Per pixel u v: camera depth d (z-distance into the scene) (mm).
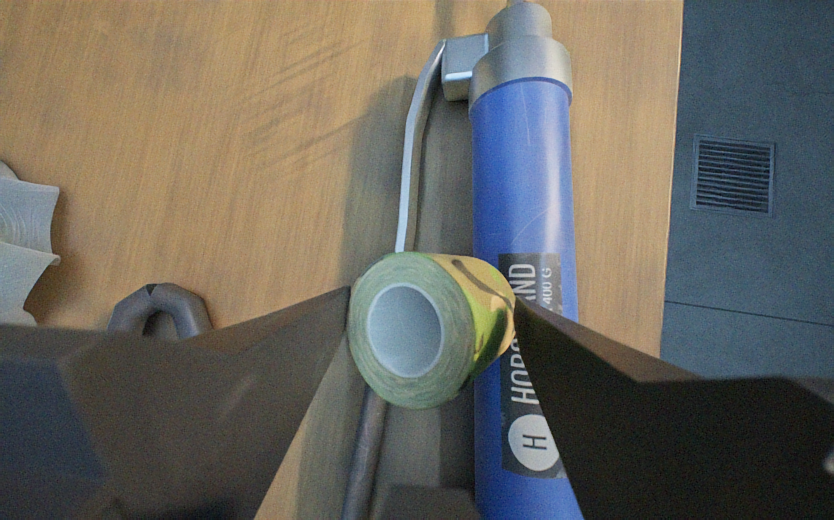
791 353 1007
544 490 127
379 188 202
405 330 119
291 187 205
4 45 228
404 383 93
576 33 208
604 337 72
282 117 211
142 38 223
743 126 1098
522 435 131
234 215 205
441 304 87
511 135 147
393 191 201
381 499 181
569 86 153
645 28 206
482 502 144
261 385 63
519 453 131
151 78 219
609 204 194
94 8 228
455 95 185
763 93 1108
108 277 204
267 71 216
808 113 1092
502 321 104
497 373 140
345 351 191
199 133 213
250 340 61
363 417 160
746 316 1027
